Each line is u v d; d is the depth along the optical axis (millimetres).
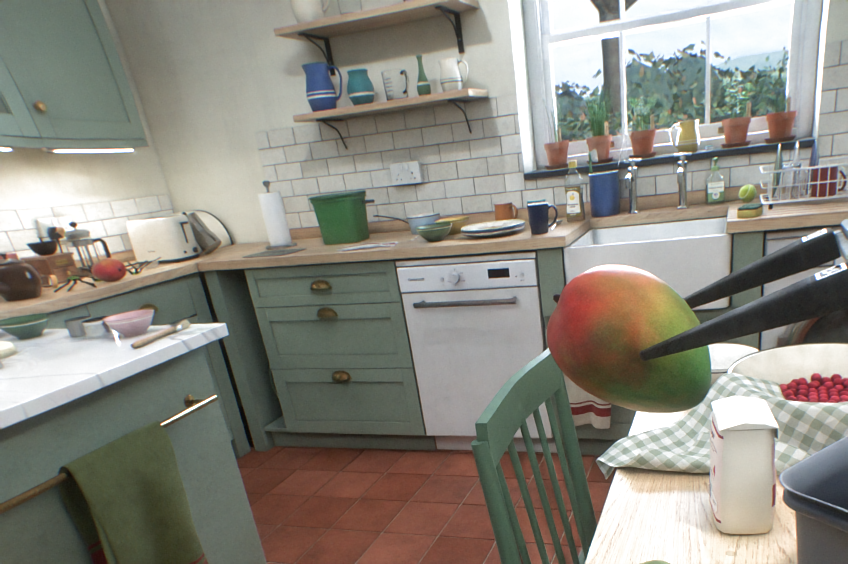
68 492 1320
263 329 3013
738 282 469
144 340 1491
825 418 894
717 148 2855
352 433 3100
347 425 3090
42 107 2601
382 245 2736
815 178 2327
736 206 2572
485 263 2563
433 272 2642
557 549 1195
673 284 2372
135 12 3240
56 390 1233
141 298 2715
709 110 2868
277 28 2809
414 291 2701
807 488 644
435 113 2987
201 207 3555
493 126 2934
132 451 1388
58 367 1391
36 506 1279
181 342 1504
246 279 3149
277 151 3287
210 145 3395
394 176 3123
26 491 1208
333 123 3146
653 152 2892
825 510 590
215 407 1705
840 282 342
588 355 418
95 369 1340
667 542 803
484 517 2458
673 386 429
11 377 1352
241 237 3555
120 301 2624
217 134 3359
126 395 1458
